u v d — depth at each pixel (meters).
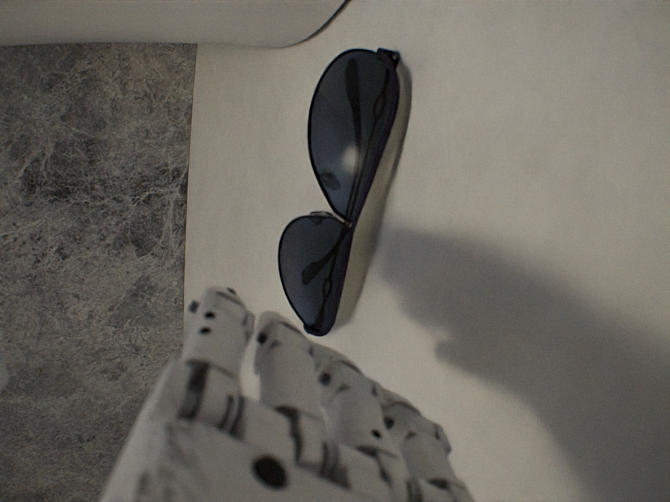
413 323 0.218
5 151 0.398
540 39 0.152
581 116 0.143
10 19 0.181
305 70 0.282
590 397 0.146
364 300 0.249
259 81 0.336
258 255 0.356
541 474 0.163
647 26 0.120
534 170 0.160
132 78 0.434
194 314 0.128
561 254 0.154
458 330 0.195
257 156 0.346
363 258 0.247
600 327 0.143
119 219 0.475
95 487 0.568
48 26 0.197
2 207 0.413
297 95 0.292
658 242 0.126
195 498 0.060
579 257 0.148
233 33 0.247
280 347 0.128
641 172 0.128
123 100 0.437
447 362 0.202
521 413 0.170
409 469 0.119
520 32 0.158
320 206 0.279
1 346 0.454
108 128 0.439
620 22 0.127
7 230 0.422
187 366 0.088
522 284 0.168
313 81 0.275
